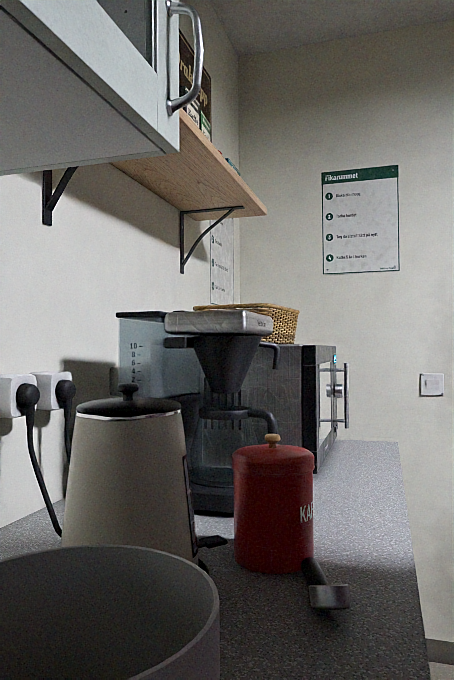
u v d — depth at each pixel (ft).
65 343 3.292
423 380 6.545
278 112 7.190
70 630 0.817
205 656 0.571
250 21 6.577
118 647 0.821
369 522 2.746
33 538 2.551
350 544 2.440
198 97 5.732
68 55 1.513
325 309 6.950
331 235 6.939
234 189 4.475
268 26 6.682
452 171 6.530
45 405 2.896
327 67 7.008
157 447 1.801
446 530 6.466
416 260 6.632
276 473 2.120
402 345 6.660
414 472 6.587
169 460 1.829
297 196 7.090
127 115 1.904
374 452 4.589
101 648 0.823
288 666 1.507
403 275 6.673
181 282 5.194
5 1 1.277
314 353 3.637
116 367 3.824
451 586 6.437
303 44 7.083
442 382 6.481
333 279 6.928
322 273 6.971
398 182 6.706
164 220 4.812
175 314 2.995
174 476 1.838
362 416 6.784
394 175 6.722
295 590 1.980
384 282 6.739
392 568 2.171
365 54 6.867
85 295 3.520
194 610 0.743
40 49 1.477
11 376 2.600
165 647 0.790
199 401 3.493
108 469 1.744
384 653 1.567
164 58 2.121
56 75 1.617
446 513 6.470
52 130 2.021
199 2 5.834
